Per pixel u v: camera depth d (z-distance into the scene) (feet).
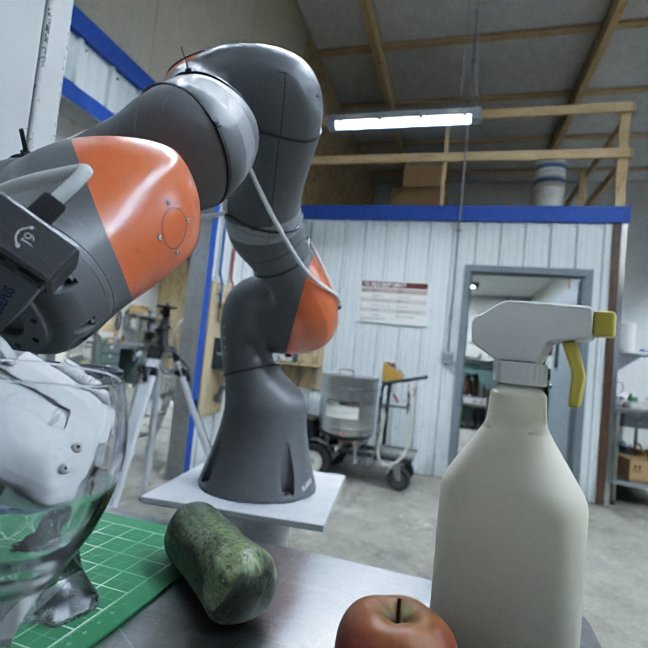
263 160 2.246
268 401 2.839
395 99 21.504
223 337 2.992
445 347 14.929
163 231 1.180
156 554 1.365
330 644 1.038
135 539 1.451
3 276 0.809
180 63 2.020
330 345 16.080
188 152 1.522
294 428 2.903
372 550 8.555
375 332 15.674
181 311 35.571
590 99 20.003
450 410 14.784
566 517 0.953
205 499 2.669
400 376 13.012
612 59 17.396
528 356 1.062
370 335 15.714
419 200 17.207
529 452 1.015
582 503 0.981
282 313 2.813
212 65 1.996
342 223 16.327
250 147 1.713
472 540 1.037
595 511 12.609
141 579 1.216
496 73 18.895
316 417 14.122
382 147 26.487
